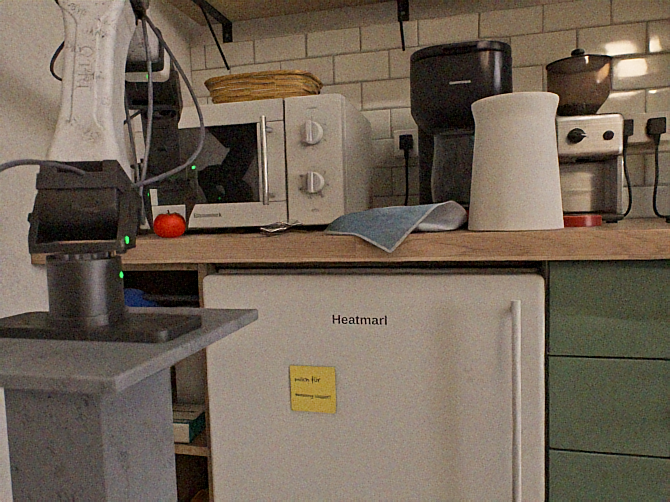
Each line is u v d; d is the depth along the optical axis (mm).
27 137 909
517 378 702
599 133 931
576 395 743
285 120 962
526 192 729
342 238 769
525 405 745
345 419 814
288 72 1054
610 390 731
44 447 428
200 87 1463
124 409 437
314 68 1379
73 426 419
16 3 890
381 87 1340
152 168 861
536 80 1249
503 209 740
